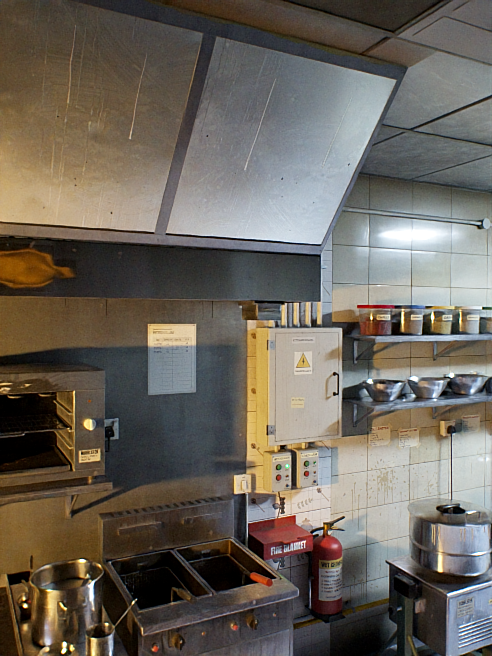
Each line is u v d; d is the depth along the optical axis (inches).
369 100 70.85
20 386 76.40
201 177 70.27
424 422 131.01
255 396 111.23
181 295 76.34
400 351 127.41
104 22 54.96
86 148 62.87
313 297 85.74
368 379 123.54
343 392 120.63
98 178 65.77
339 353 113.73
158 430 102.41
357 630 123.49
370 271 123.23
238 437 109.64
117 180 66.75
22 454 89.14
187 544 98.47
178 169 68.34
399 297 126.99
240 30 59.71
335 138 72.99
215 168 70.07
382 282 124.75
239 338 109.30
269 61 63.13
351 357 121.39
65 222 68.20
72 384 79.44
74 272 70.06
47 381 77.93
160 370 102.32
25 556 92.73
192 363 105.04
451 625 102.27
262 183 73.94
